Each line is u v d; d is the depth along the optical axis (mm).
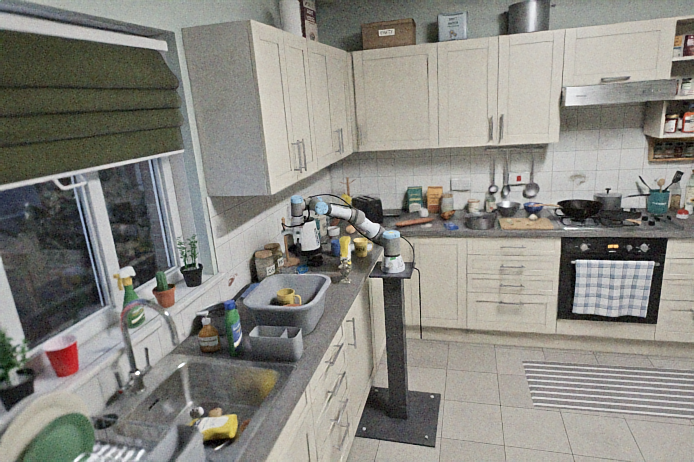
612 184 3316
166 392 1612
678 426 2432
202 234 2078
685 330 2918
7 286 1306
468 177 3568
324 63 2720
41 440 1069
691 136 3098
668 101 3083
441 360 3193
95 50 1472
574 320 3080
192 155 1975
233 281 2281
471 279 3187
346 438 2195
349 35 3506
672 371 2880
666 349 3034
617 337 3037
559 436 2423
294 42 2238
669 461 2216
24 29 1247
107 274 1675
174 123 1850
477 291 3200
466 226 3178
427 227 3225
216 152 1994
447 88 3129
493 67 3018
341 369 2093
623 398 2668
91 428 1198
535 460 2279
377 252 2778
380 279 3016
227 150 1977
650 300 2895
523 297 3126
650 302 2898
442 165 3594
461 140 3202
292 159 2216
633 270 2813
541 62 2942
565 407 2630
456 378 2979
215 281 2062
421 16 3336
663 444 2321
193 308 1952
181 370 1694
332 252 2762
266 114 1931
